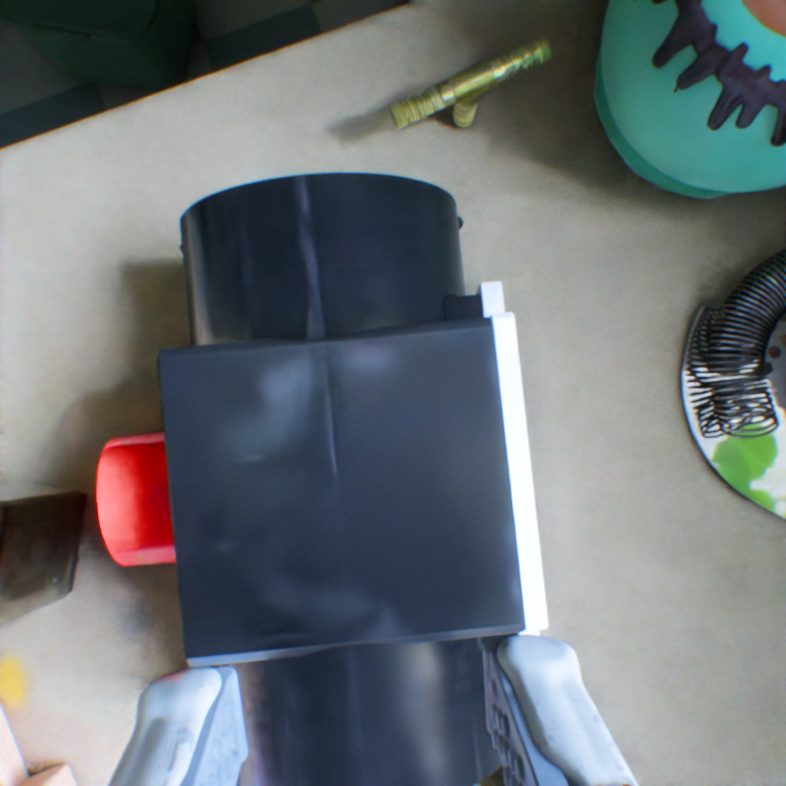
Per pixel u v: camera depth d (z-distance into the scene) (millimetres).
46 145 260
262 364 181
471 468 182
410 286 191
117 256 259
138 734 104
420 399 182
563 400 262
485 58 264
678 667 261
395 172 262
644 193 264
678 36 197
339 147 262
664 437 263
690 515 263
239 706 118
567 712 102
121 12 940
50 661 256
